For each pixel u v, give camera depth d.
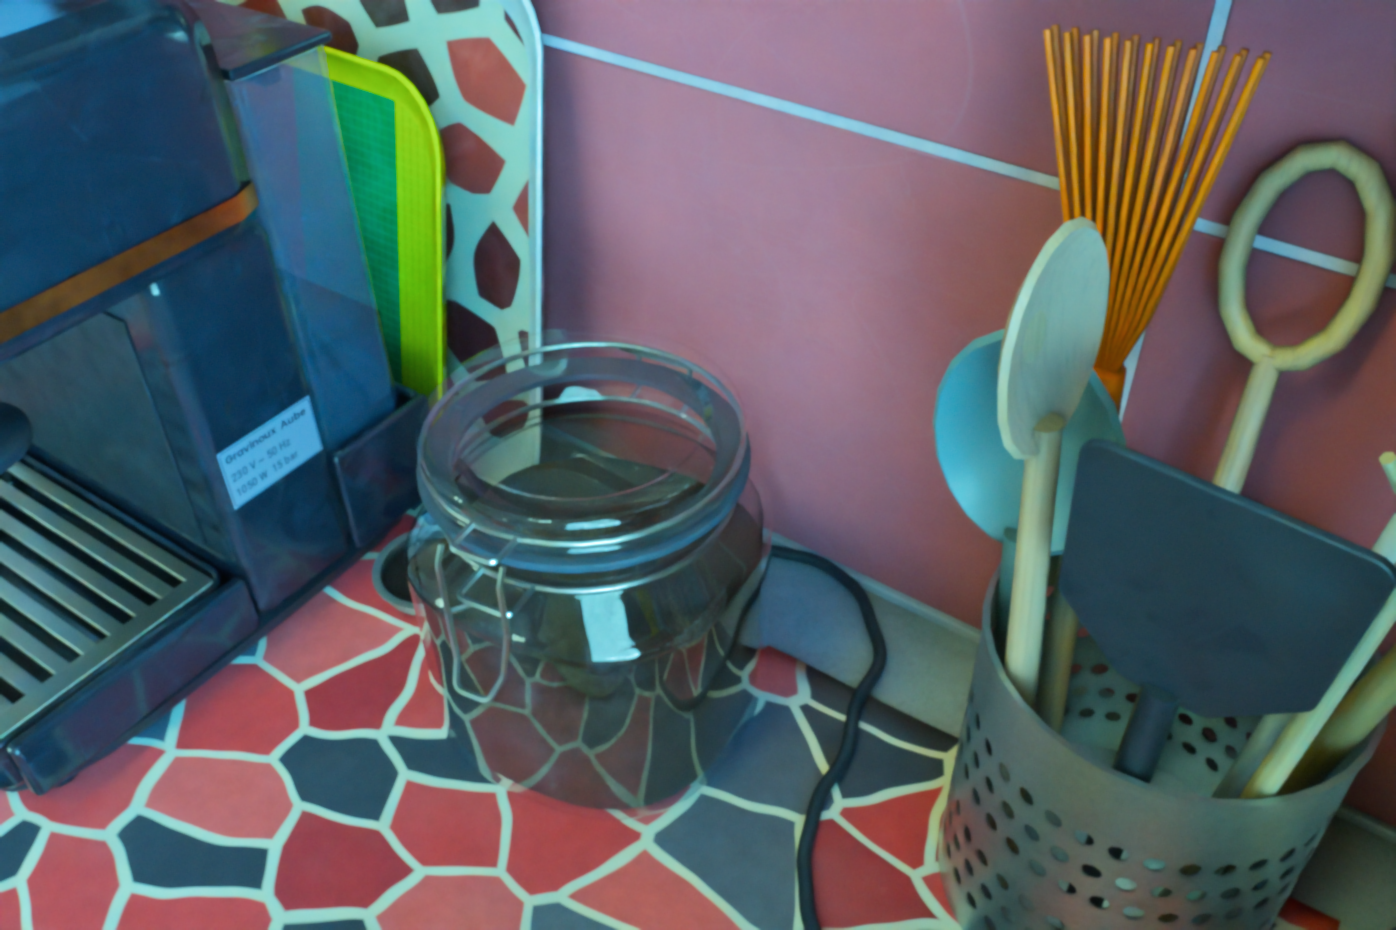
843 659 0.568
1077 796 0.369
